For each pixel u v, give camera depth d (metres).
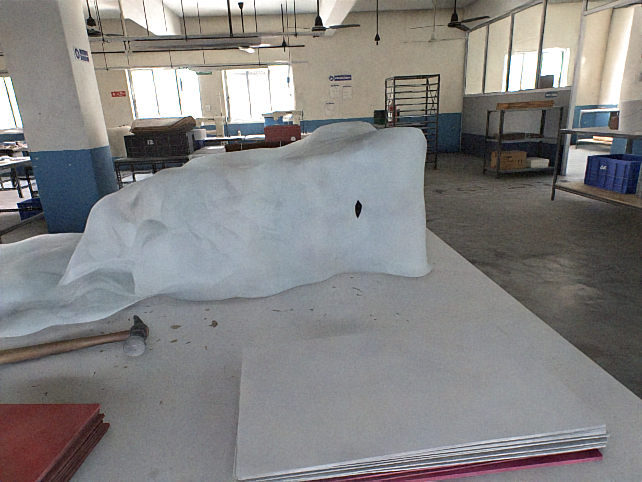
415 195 1.018
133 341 0.745
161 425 0.584
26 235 4.613
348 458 0.464
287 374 0.616
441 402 0.544
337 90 9.609
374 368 0.620
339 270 1.067
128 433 0.573
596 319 2.340
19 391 0.674
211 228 1.001
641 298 2.555
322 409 0.541
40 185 4.145
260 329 0.825
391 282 1.013
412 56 9.548
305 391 0.577
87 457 0.537
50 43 3.804
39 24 3.755
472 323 0.730
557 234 3.799
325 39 9.298
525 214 4.498
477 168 7.672
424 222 1.030
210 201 0.987
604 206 4.661
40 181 4.134
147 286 0.971
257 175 0.971
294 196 1.001
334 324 0.830
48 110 3.960
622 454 0.504
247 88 9.560
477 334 0.697
